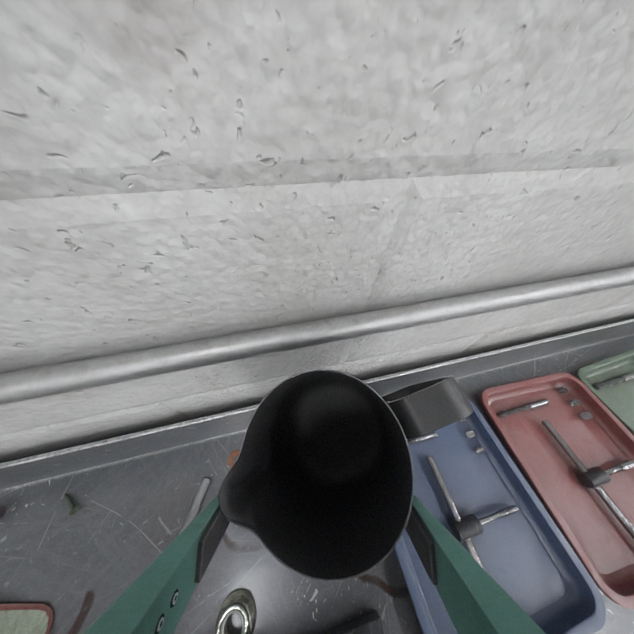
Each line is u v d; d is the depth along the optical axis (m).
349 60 0.062
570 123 0.091
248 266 0.111
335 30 0.057
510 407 0.359
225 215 0.088
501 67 0.071
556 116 0.087
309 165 0.081
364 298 0.159
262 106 0.065
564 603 0.233
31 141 0.060
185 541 0.079
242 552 0.250
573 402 0.360
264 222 0.094
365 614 0.227
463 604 0.066
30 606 0.219
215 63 0.057
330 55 0.060
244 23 0.053
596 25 0.068
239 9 0.051
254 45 0.056
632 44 0.074
